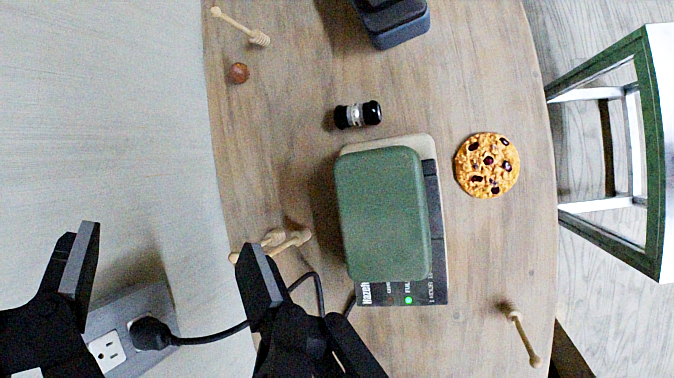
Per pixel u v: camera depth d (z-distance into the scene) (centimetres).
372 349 36.4
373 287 28.9
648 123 33.2
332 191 36.0
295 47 35.6
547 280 27.7
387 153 21.5
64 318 5.3
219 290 39.8
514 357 29.6
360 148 29.6
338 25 33.3
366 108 30.6
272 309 10.2
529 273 28.4
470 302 31.2
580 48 85.8
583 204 82.0
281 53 36.4
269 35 36.8
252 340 44.6
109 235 25.3
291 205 38.2
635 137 72.1
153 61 32.4
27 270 17.0
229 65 39.6
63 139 21.4
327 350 10.3
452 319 32.2
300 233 35.4
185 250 35.1
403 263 21.9
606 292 90.4
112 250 25.3
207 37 40.7
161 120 33.5
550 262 27.4
